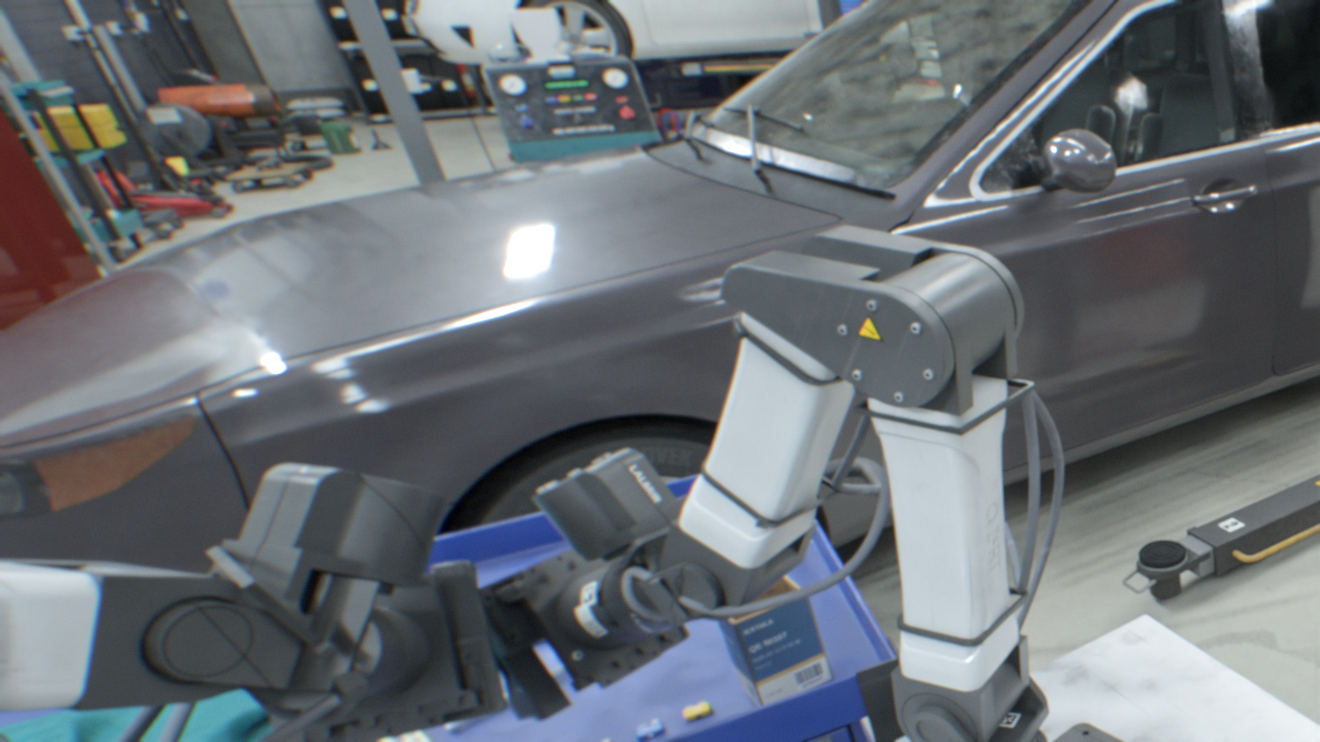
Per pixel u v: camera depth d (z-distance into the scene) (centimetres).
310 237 224.8
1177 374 282.8
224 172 822.5
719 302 198.8
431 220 228.4
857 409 55.0
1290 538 261.6
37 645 40.3
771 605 65.1
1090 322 255.0
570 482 64.7
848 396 59.7
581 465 192.0
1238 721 83.1
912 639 63.3
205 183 823.4
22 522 158.7
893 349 51.3
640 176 249.9
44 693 40.5
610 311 187.7
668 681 88.2
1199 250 270.8
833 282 50.3
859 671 81.9
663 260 198.1
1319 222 297.7
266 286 194.2
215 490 161.3
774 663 83.5
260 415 161.4
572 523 65.4
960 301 53.0
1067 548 278.4
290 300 186.6
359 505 52.3
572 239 208.8
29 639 40.1
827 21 782.9
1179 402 287.7
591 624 70.0
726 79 1005.7
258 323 177.9
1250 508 268.8
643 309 190.9
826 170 236.1
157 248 620.1
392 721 60.4
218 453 160.1
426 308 180.7
